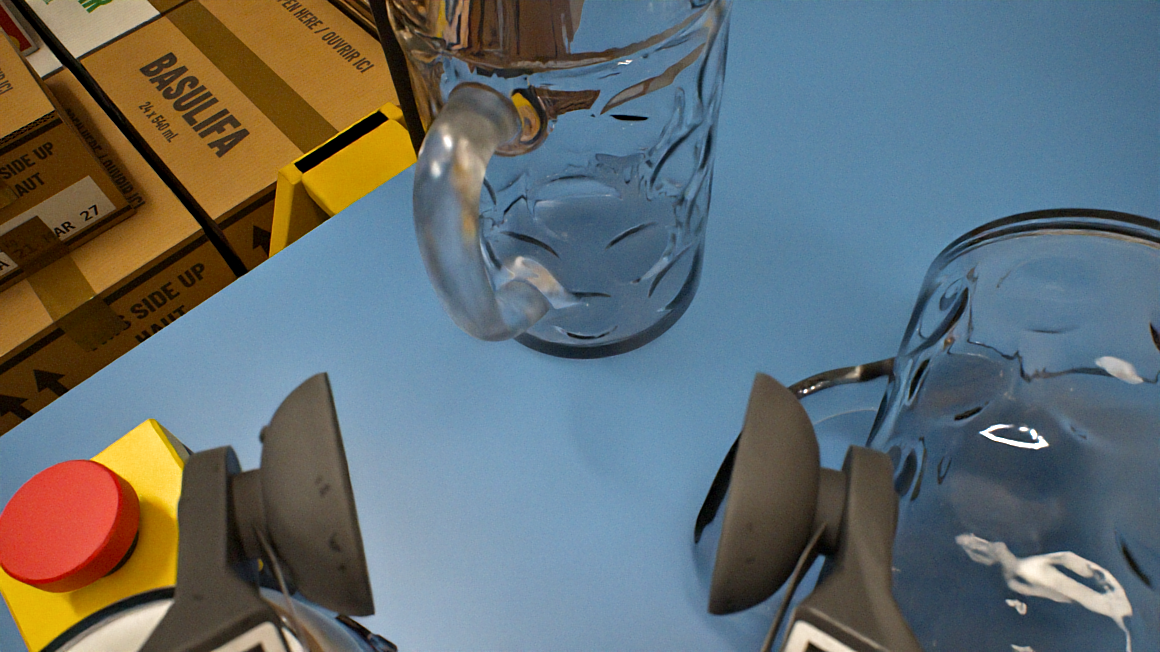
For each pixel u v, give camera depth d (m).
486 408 0.342
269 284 0.384
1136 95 0.415
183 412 0.350
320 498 0.111
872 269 0.367
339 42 1.006
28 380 0.822
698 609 0.292
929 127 0.412
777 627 0.110
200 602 0.098
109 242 0.852
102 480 0.247
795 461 0.116
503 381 0.348
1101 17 0.449
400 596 0.301
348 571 0.112
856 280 0.364
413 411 0.343
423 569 0.306
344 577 0.113
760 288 0.365
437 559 0.308
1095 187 0.384
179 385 0.357
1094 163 0.392
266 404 0.349
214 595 0.099
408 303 0.373
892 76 0.434
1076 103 0.415
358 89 0.956
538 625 0.293
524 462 0.327
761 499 0.113
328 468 0.111
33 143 0.751
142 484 0.273
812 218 0.385
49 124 0.750
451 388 0.348
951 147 0.404
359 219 0.403
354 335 0.366
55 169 0.781
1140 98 0.414
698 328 0.356
